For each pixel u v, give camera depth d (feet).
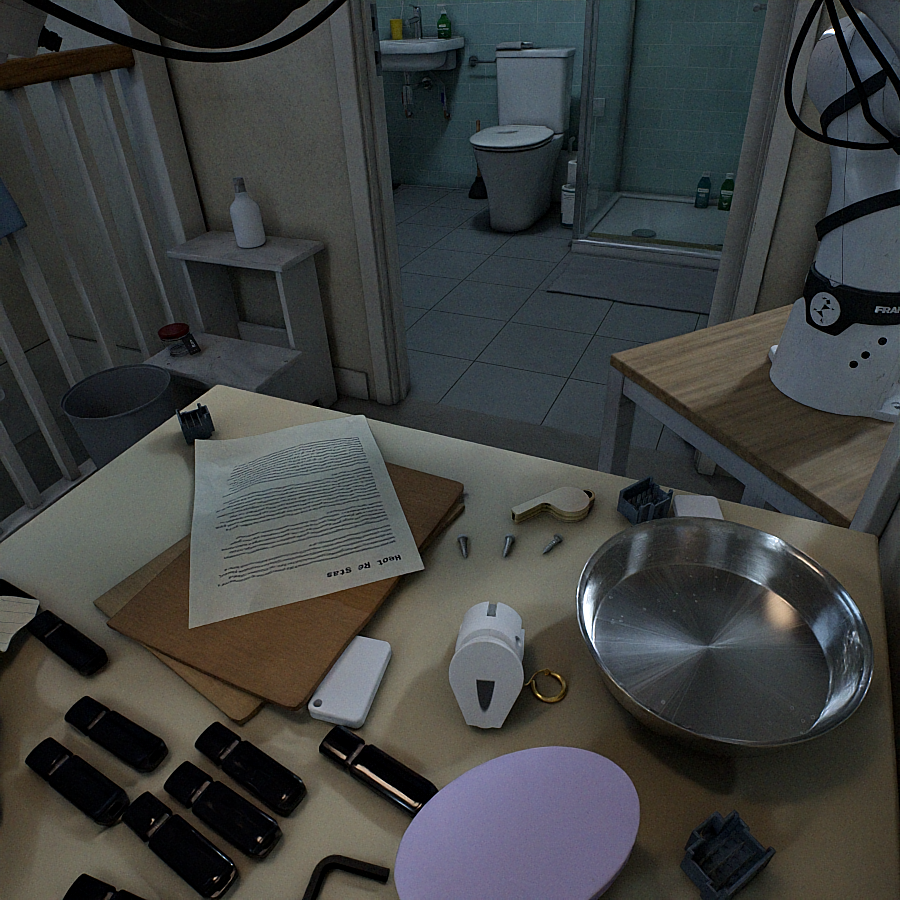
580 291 8.573
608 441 2.971
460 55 11.645
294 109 5.136
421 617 1.287
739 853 0.880
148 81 5.212
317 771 1.037
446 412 6.350
